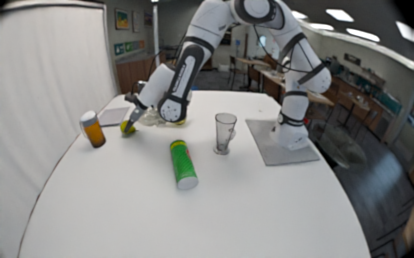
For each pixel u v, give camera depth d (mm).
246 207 391
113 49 1993
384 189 900
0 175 131
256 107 911
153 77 452
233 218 366
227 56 4941
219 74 4620
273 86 1425
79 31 486
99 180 441
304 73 374
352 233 236
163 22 4000
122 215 354
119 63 2172
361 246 179
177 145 508
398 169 1051
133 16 2369
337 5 1141
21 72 208
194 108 869
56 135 474
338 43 3152
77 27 458
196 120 762
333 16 1764
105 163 508
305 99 468
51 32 293
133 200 398
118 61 2219
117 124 732
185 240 316
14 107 209
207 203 406
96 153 549
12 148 207
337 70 3682
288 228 322
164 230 334
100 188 416
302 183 443
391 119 1384
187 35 352
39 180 341
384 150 1625
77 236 264
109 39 1786
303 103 467
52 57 363
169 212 379
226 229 341
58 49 385
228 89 3417
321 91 364
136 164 516
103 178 451
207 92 1086
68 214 310
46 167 395
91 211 342
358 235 218
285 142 577
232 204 402
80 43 533
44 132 396
